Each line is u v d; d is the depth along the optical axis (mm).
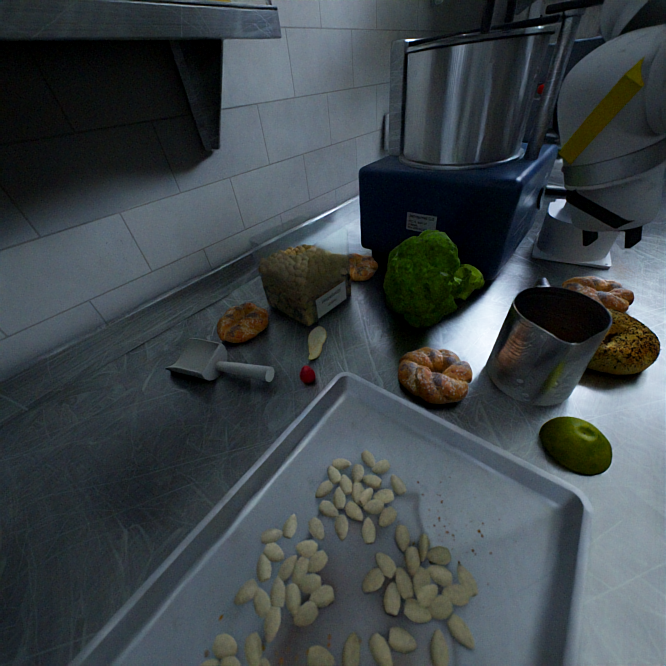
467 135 466
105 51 371
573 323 355
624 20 252
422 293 411
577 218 330
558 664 186
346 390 388
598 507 270
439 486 293
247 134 547
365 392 369
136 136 424
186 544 251
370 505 280
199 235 545
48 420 407
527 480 277
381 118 822
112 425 391
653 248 595
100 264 445
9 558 284
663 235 631
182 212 508
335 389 373
